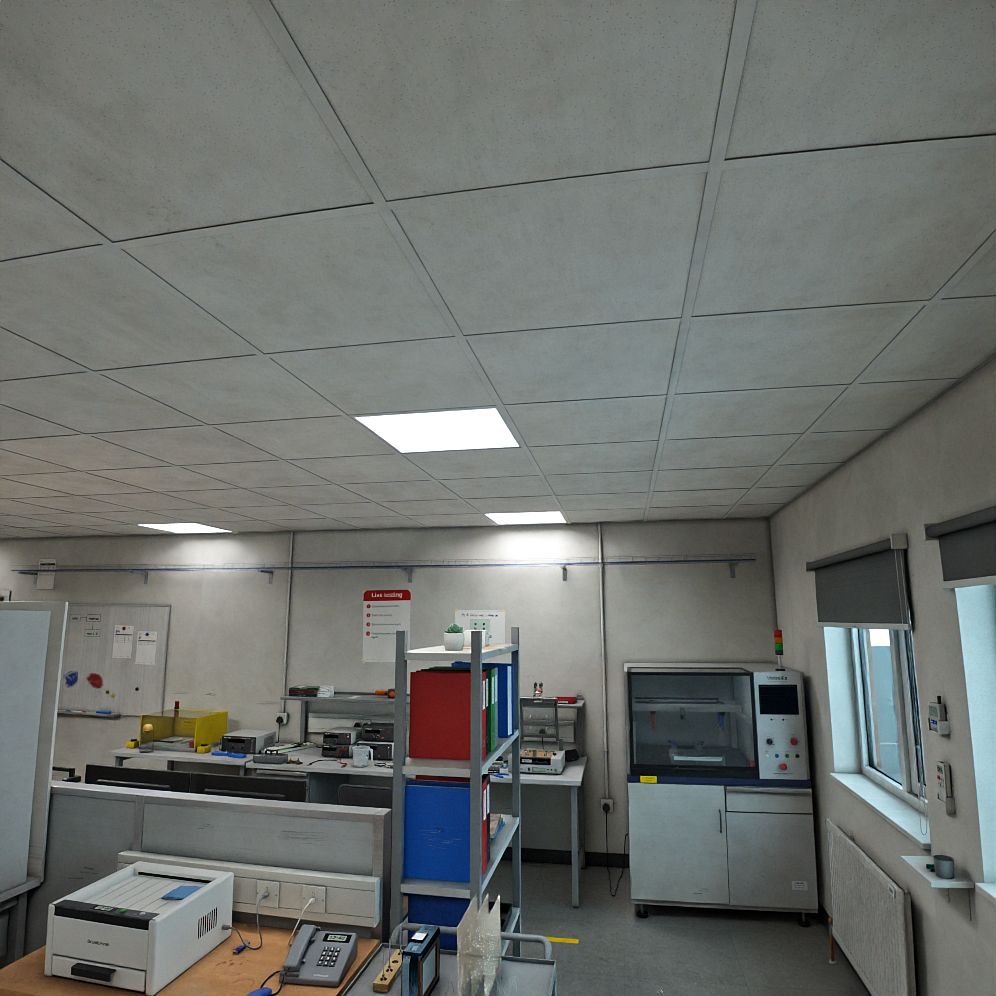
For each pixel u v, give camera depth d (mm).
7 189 1126
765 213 1218
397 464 3252
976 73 876
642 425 2596
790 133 1010
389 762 4690
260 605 5688
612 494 4047
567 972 3285
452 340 1792
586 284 1493
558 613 5172
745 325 1699
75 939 1866
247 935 2186
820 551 3705
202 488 3850
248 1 783
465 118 986
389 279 1469
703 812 3914
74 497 4139
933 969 2328
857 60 866
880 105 945
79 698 5855
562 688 5056
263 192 1159
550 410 2409
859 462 3039
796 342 1801
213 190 1150
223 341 1794
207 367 1980
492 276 1458
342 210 1211
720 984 3138
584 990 3114
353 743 4922
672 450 2983
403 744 2321
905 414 2438
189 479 3598
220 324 1682
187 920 1962
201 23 811
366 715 5269
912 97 926
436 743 2432
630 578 5114
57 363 1932
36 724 2514
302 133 1014
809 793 3819
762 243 1319
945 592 2241
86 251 1329
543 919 3898
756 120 984
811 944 3506
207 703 5612
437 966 1808
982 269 1398
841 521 3326
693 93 933
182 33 825
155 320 1659
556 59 876
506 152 1061
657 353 1886
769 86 917
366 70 893
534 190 1155
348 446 2908
